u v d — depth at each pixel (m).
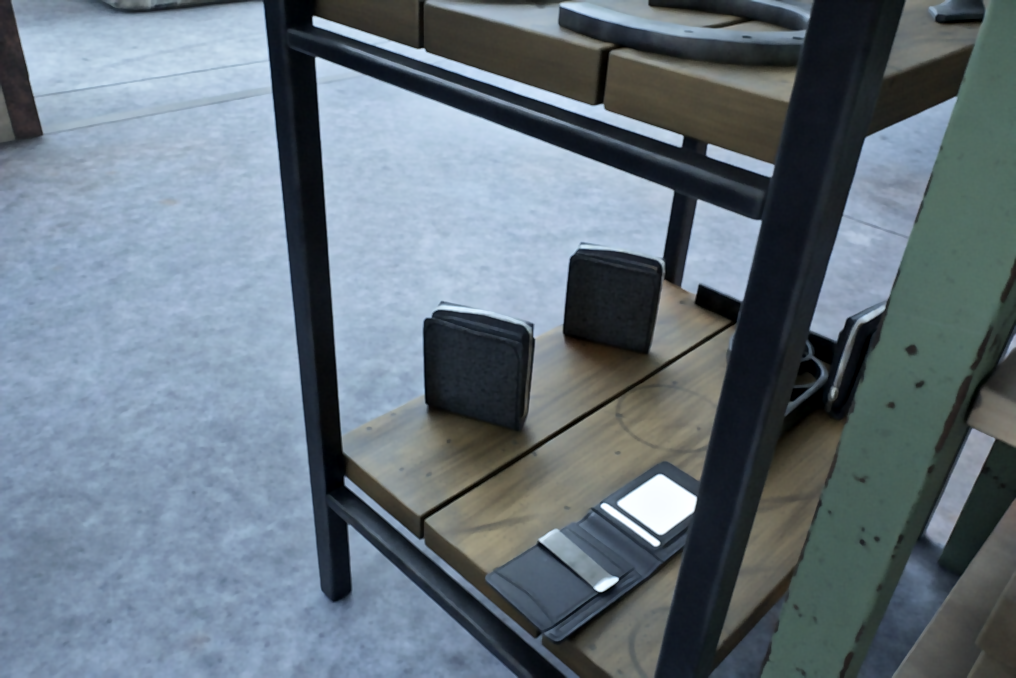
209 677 0.664
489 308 1.186
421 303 1.187
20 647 0.678
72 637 0.688
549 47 0.367
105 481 0.846
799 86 0.268
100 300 1.147
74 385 0.980
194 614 0.714
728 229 1.467
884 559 0.327
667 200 1.566
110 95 1.925
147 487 0.842
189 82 2.047
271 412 0.957
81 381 0.987
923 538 0.840
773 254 0.296
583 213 1.492
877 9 0.244
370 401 0.984
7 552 0.761
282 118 0.505
